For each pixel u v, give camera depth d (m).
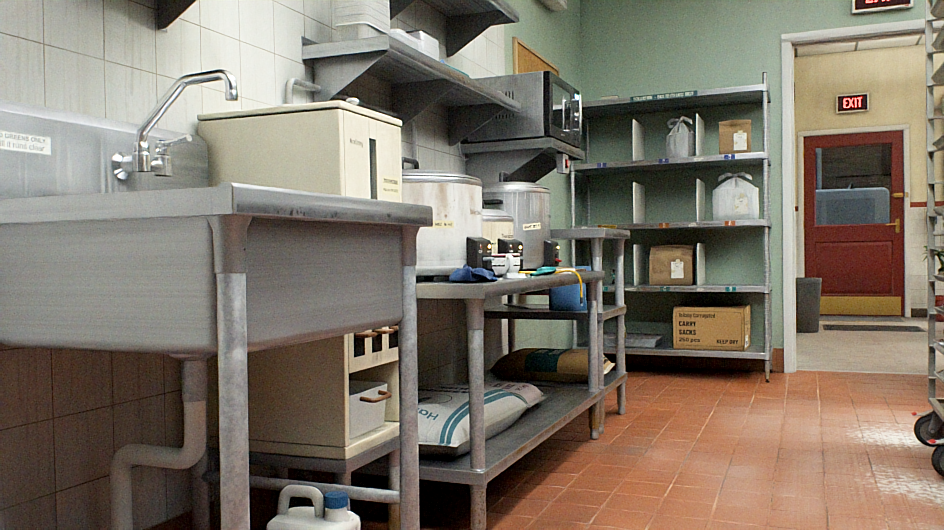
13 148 1.478
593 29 5.418
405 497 1.694
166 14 1.880
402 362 1.691
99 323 1.281
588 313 3.266
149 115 1.667
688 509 2.388
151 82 1.876
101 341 1.281
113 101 1.772
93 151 1.646
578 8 5.418
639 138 5.099
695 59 5.167
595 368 3.263
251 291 1.221
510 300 3.958
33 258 1.335
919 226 8.658
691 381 4.699
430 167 3.255
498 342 3.963
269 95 2.284
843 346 6.256
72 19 1.673
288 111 1.887
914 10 4.683
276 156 1.904
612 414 3.775
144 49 1.857
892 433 3.316
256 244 1.232
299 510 1.738
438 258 2.249
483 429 2.108
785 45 4.946
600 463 2.911
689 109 5.187
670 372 5.055
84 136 1.626
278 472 2.237
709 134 5.142
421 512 2.392
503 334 4.030
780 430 3.414
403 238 1.681
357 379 2.161
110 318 1.271
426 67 2.547
